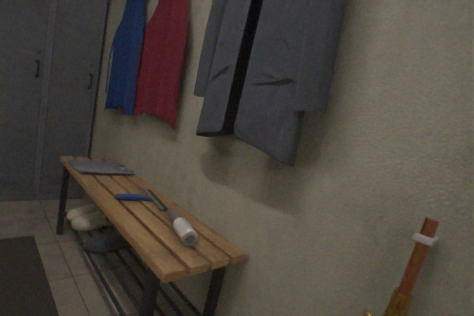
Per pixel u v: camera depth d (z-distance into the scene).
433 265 0.528
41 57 1.737
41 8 1.669
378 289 0.598
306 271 0.728
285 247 0.779
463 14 0.509
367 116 0.628
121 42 1.594
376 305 0.600
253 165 0.880
